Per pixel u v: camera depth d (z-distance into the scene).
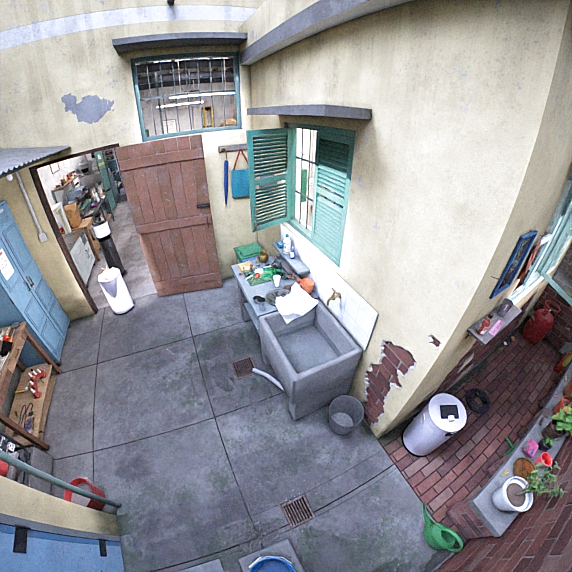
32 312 2.065
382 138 1.153
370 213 1.421
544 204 0.859
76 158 4.993
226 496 1.571
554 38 0.363
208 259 3.304
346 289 1.849
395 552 1.200
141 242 2.901
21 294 1.937
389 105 1.032
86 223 3.938
